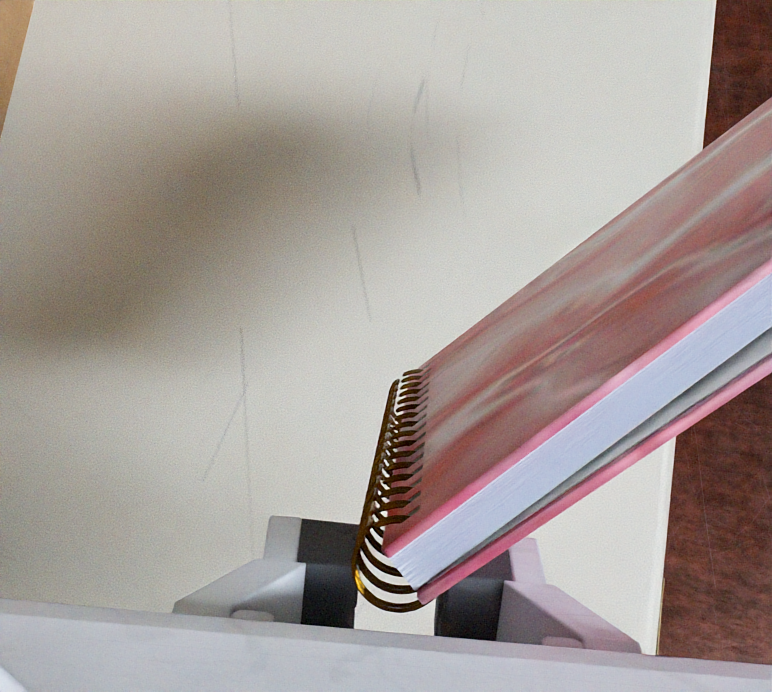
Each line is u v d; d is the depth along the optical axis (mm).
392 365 441
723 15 1418
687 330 200
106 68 464
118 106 462
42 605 193
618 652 196
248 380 442
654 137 453
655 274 245
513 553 236
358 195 453
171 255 451
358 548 213
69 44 467
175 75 463
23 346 447
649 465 432
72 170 458
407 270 447
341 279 447
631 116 454
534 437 202
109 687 177
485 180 452
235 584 218
